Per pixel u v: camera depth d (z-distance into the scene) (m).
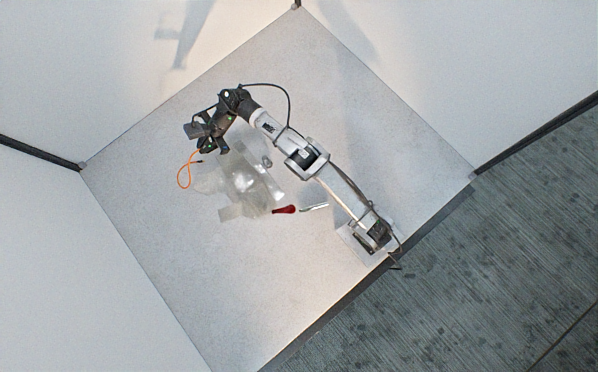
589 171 1.808
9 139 0.872
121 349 0.696
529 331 1.631
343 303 0.968
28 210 0.763
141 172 1.110
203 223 1.052
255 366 0.937
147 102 1.115
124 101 1.046
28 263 0.649
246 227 1.040
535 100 0.683
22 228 0.705
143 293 0.928
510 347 1.619
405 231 1.005
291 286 0.986
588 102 0.580
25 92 0.819
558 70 0.600
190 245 1.037
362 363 1.644
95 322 0.688
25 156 0.916
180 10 0.931
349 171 1.063
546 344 1.613
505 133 0.820
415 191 1.033
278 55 1.188
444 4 0.705
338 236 1.014
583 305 1.645
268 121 0.806
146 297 0.926
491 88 0.758
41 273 0.659
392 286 1.727
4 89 0.782
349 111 1.116
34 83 0.817
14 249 0.645
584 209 1.760
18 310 0.558
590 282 1.669
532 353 1.607
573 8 0.515
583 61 0.556
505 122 0.794
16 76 0.777
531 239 1.739
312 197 1.050
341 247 1.006
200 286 1.003
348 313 1.708
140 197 1.088
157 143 1.133
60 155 1.040
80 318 0.661
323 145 1.091
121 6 0.813
